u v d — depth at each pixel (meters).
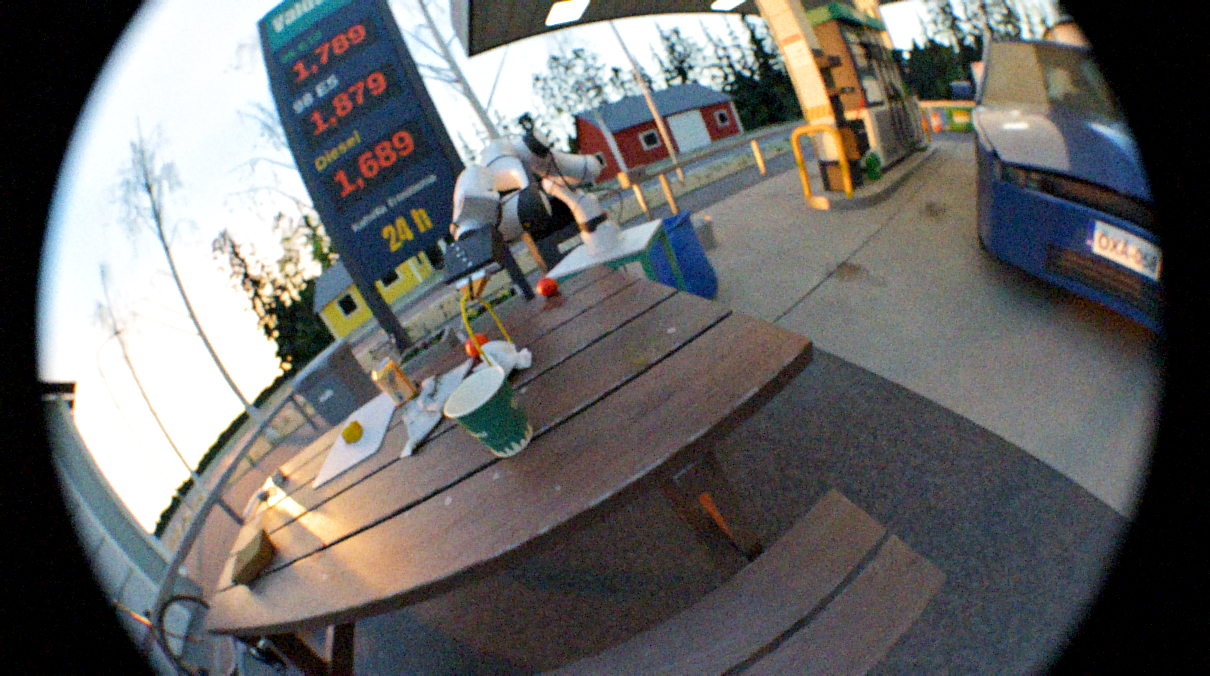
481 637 0.683
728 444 1.047
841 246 1.789
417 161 2.093
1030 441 0.320
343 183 1.893
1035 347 0.458
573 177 1.122
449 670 0.568
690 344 0.419
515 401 0.373
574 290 0.826
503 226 0.628
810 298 1.509
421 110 1.952
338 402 1.844
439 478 0.383
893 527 0.510
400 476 0.420
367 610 0.218
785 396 1.097
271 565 0.286
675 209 4.431
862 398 0.896
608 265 1.175
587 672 0.292
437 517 0.317
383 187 2.051
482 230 0.508
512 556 0.257
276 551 0.322
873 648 0.160
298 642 0.286
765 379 0.307
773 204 3.127
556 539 0.269
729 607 0.320
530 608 0.759
